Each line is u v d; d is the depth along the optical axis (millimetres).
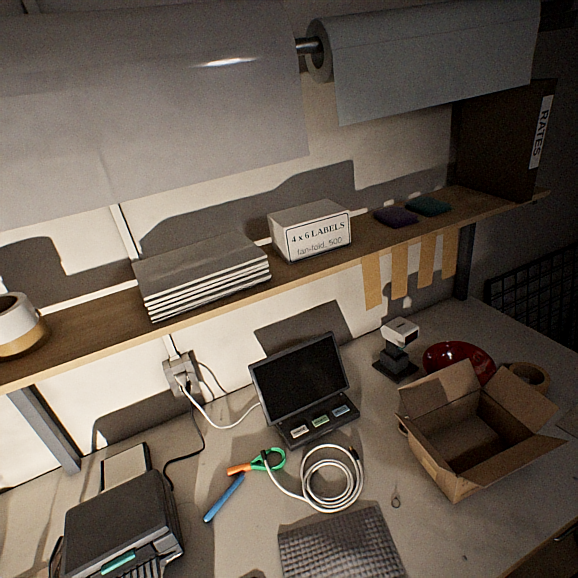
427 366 1118
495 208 970
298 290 1146
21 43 451
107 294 899
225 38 530
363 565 737
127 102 505
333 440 1001
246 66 549
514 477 857
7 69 447
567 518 776
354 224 999
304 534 806
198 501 905
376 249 860
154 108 522
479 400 975
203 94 541
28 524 915
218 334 1088
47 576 810
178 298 718
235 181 917
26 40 453
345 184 1057
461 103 1110
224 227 956
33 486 1002
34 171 493
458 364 956
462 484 795
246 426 1077
